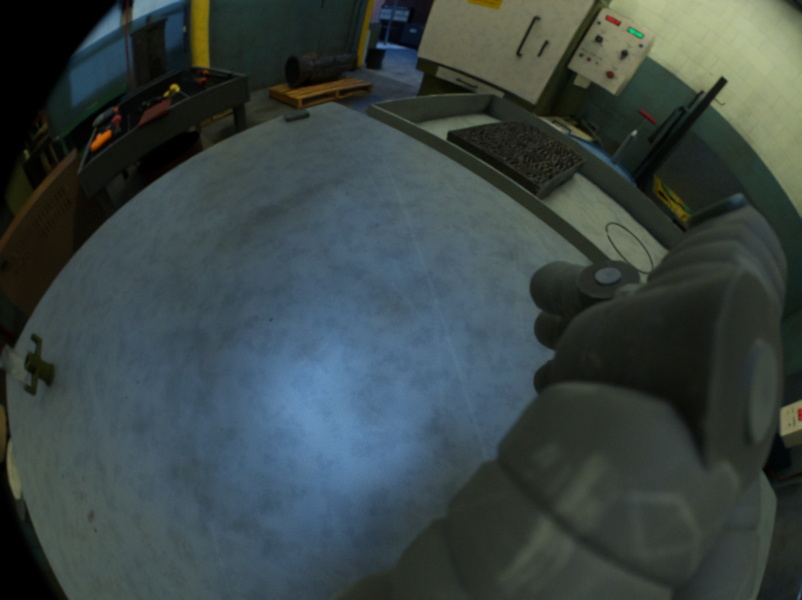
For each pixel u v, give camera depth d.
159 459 0.099
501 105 0.621
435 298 0.227
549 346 0.085
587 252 0.366
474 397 0.201
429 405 0.188
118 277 0.119
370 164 0.282
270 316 0.174
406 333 0.205
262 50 1.409
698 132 1.422
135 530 0.063
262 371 0.157
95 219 0.370
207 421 0.128
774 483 1.079
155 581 0.052
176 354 0.133
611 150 2.080
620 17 0.677
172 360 0.130
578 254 0.325
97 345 0.092
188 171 0.193
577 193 0.568
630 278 0.050
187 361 0.135
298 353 0.172
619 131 1.894
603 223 0.542
